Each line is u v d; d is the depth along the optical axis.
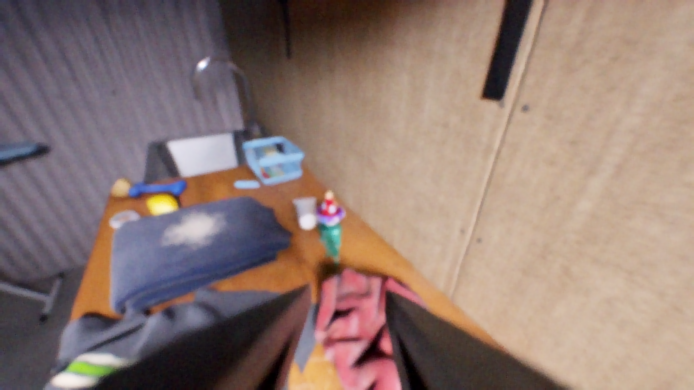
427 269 0.547
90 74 1.434
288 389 0.371
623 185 0.256
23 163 1.456
